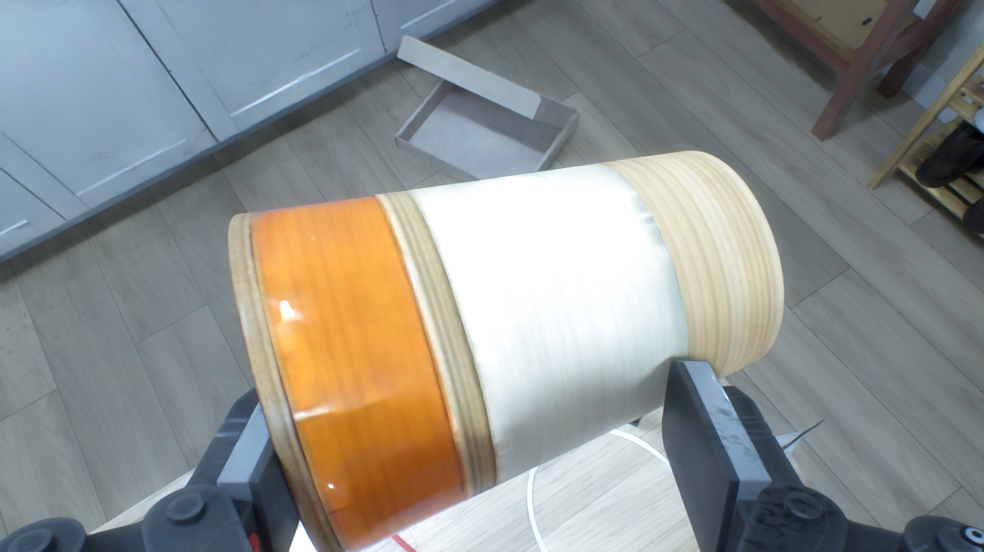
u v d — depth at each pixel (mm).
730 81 1730
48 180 1423
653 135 1672
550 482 459
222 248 1607
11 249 1505
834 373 1388
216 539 92
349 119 1753
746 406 126
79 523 94
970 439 1317
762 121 1670
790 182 1590
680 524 443
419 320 118
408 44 1476
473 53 1825
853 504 1279
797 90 1704
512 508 453
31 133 1331
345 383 113
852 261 1494
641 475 457
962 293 1446
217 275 1576
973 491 1277
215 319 1527
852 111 1666
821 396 1370
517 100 1402
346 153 1706
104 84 1338
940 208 1537
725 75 1739
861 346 1410
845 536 92
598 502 452
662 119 1692
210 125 1549
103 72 1318
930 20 1472
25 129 1318
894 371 1383
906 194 1558
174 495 99
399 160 1687
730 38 1792
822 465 1312
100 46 1276
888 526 1259
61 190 1459
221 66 1455
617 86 1746
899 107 1663
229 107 1550
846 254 1502
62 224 1639
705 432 115
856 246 1509
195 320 1529
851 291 1463
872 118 1654
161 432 1421
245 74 1505
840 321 1436
